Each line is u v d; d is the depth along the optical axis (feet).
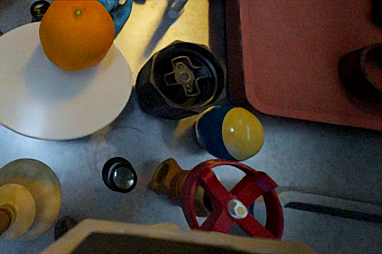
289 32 0.910
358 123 0.671
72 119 0.584
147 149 0.807
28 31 0.663
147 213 0.747
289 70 0.864
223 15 0.956
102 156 0.804
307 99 0.830
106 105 0.593
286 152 0.791
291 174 0.770
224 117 0.658
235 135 0.628
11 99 0.605
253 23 0.927
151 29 0.946
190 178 0.491
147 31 0.944
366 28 0.906
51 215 0.724
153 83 0.621
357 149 0.787
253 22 0.928
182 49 0.681
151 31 0.943
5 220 0.509
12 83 0.618
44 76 0.621
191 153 0.798
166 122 0.832
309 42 0.895
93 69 0.623
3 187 0.621
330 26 0.913
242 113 0.653
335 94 0.832
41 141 0.825
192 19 0.955
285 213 0.725
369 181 0.757
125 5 0.895
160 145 0.809
